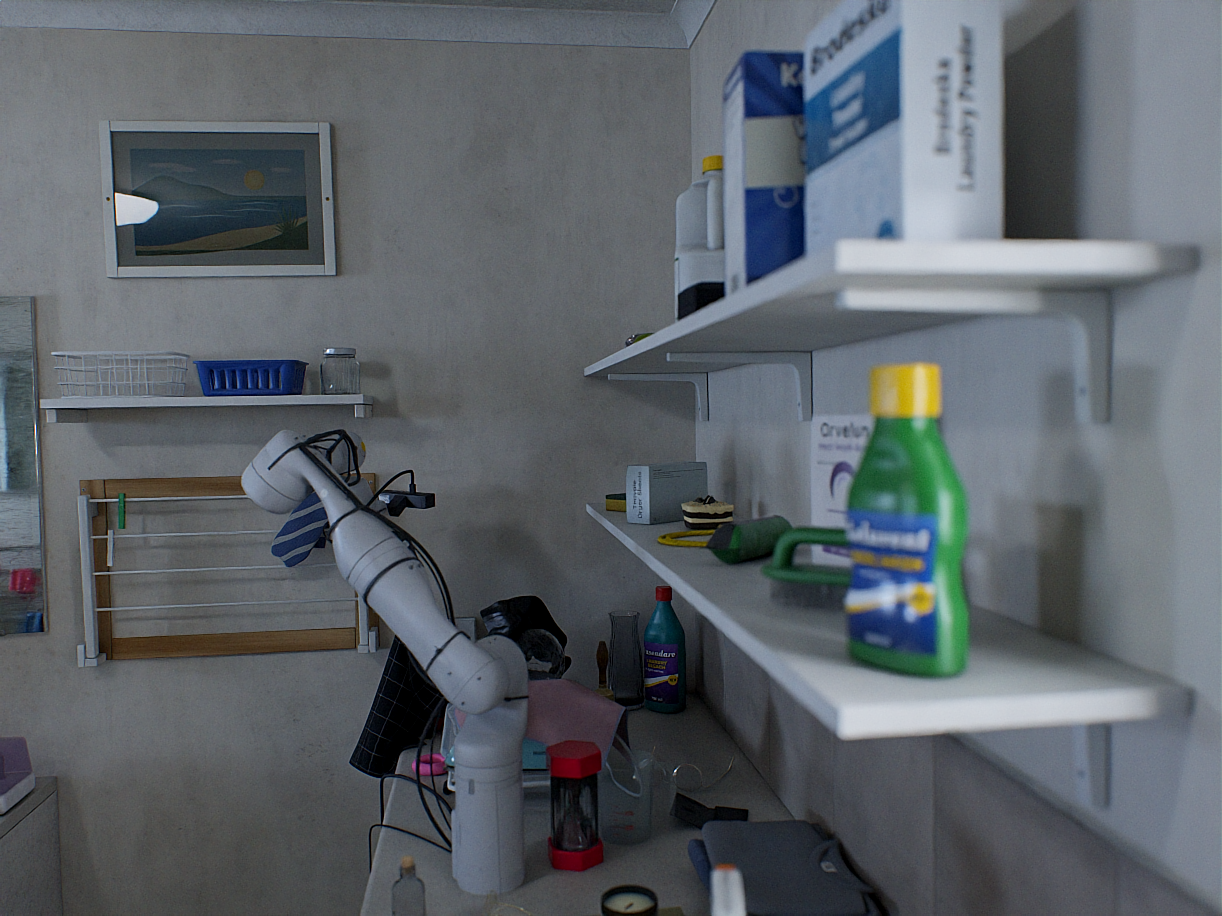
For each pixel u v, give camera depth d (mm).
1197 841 665
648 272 2173
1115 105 733
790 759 1530
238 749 2096
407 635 1307
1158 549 697
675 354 1388
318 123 2051
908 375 703
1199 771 662
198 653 2066
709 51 1989
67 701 2046
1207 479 648
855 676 708
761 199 926
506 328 2137
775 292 749
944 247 627
